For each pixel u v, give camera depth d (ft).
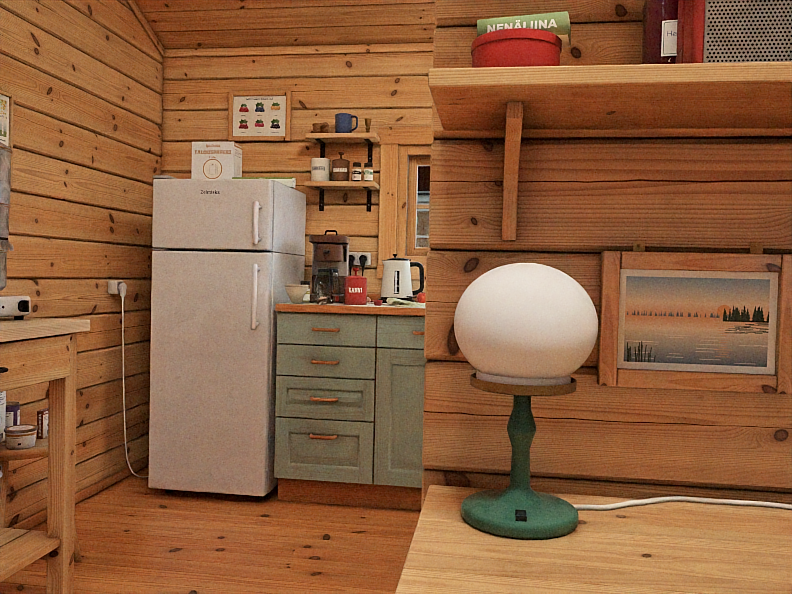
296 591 7.354
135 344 11.524
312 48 11.726
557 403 3.268
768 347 3.101
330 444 9.922
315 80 11.778
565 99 2.697
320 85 11.767
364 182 11.194
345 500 10.140
